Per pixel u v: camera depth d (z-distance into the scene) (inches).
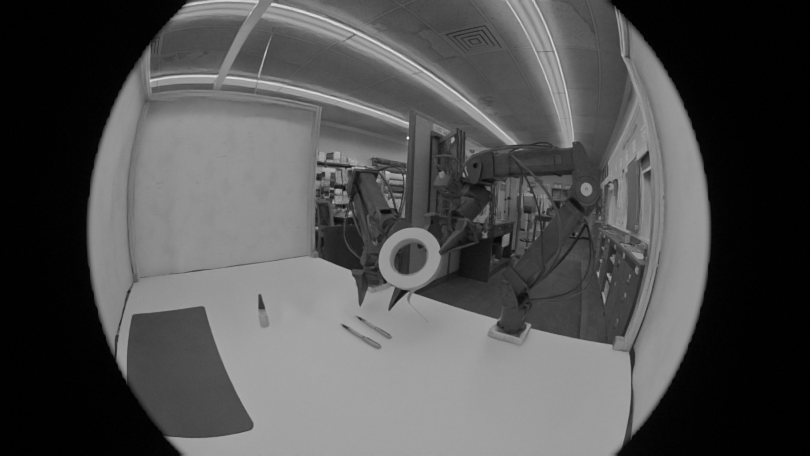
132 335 8.64
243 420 8.18
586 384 10.91
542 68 89.11
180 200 26.53
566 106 123.34
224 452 4.96
